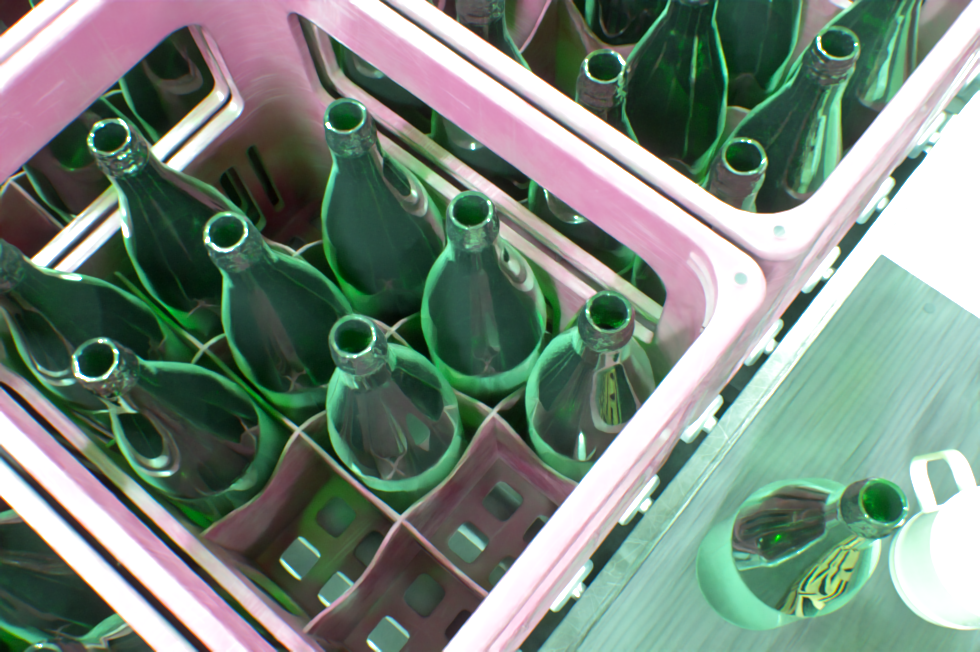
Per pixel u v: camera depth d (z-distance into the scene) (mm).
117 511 479
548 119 519
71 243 693
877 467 804
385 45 566
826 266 871
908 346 840
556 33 856
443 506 740
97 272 708
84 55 571
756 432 818
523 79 528
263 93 730
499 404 682
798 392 829
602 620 768
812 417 821
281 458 685
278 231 882
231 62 682
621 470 451
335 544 781
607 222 545
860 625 760
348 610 696
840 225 709
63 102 580
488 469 797
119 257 718
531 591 435
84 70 578
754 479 804
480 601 761
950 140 914
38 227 814
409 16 554
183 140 721
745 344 634
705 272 497
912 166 1048
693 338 553
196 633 432
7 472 461
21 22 554
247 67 697
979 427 813
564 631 769
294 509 776
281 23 653
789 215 494
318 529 786
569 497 448
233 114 726
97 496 472
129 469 667
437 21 544
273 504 728
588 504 445
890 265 868
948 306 852
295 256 725
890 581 771
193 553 612
